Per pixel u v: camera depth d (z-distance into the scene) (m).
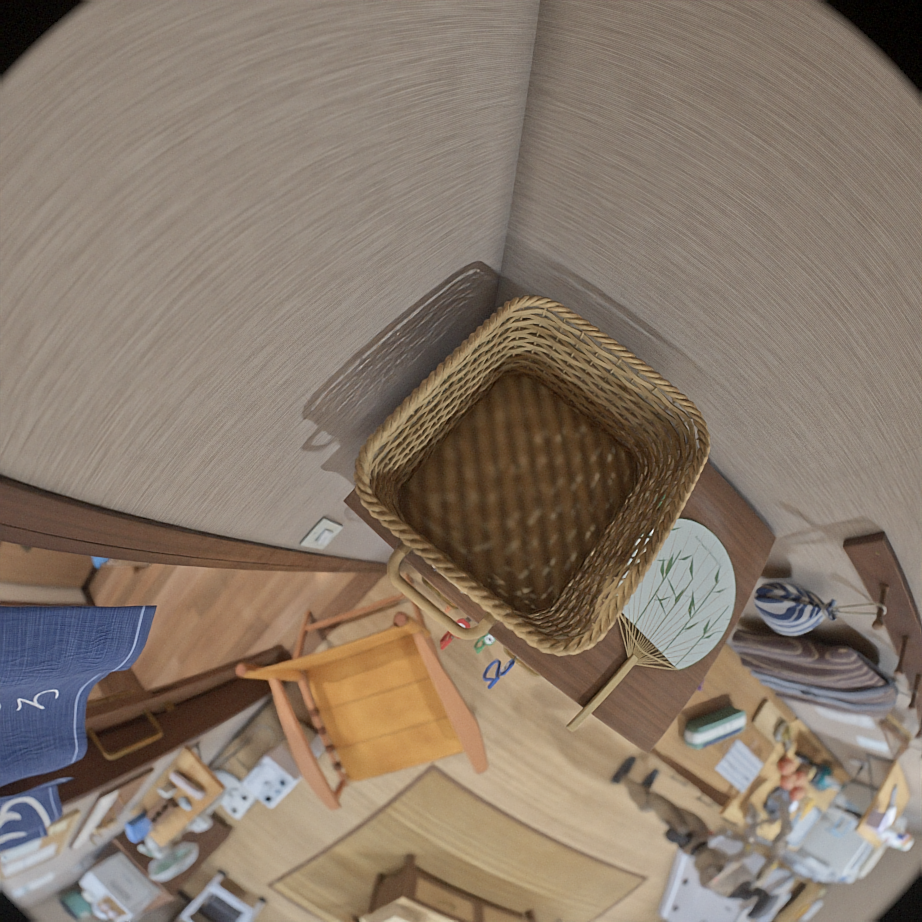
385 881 1.312
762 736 0.794
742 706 0.835
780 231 0.180
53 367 0.118
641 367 0.345
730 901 0.627
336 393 0.412
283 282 0.237
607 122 0.210
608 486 0.459
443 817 1.472
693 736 0.769
